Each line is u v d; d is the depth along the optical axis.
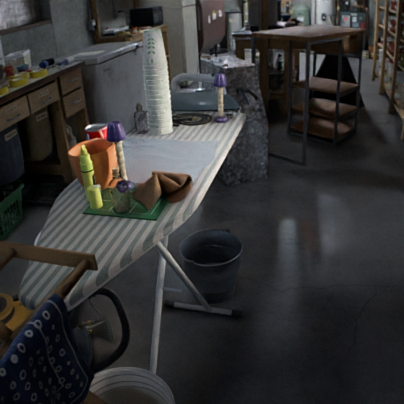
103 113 3.461
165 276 2.111
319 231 2.383
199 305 1.916
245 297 1.945
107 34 4.209
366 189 2.797
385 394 1.416
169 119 1.312
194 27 5.475
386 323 1.727
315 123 3.836
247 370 1.579
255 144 2.840
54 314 0.409
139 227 0.847
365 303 1.848
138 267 2.186
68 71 2.717
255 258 2.200
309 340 1.688
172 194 0.934
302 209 2.606
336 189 2.814
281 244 2.295
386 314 1.774
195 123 1.387
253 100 2.668
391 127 3.906
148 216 0.878
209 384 1.532
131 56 3.796
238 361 1.621
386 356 1.571
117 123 0.905
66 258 0.491
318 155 3.333
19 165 2.476
